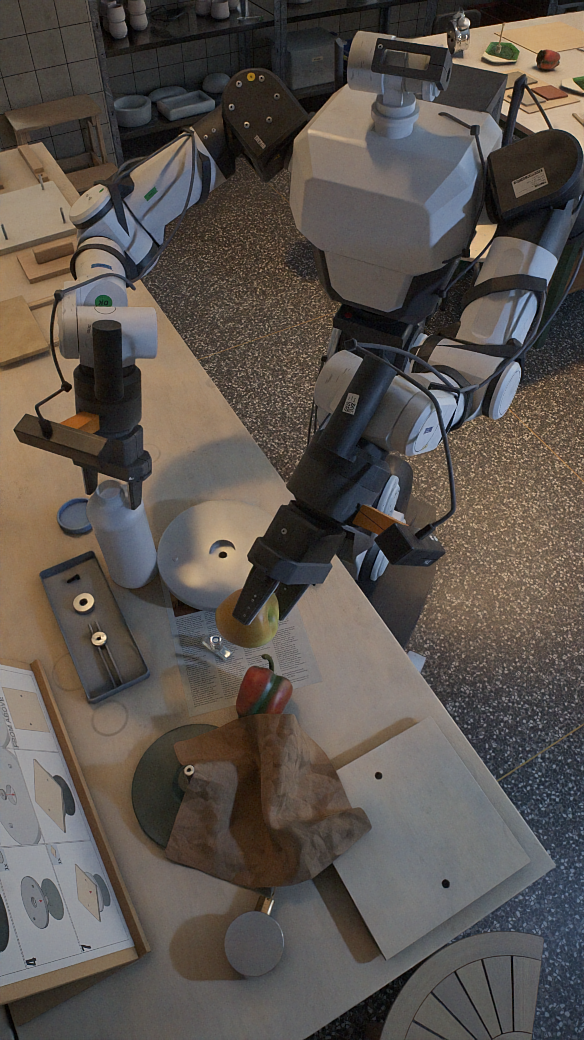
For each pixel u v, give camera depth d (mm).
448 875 861
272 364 2672
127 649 1071
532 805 1687
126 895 848
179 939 835
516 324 865
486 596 2051
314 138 891
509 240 855
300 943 833
